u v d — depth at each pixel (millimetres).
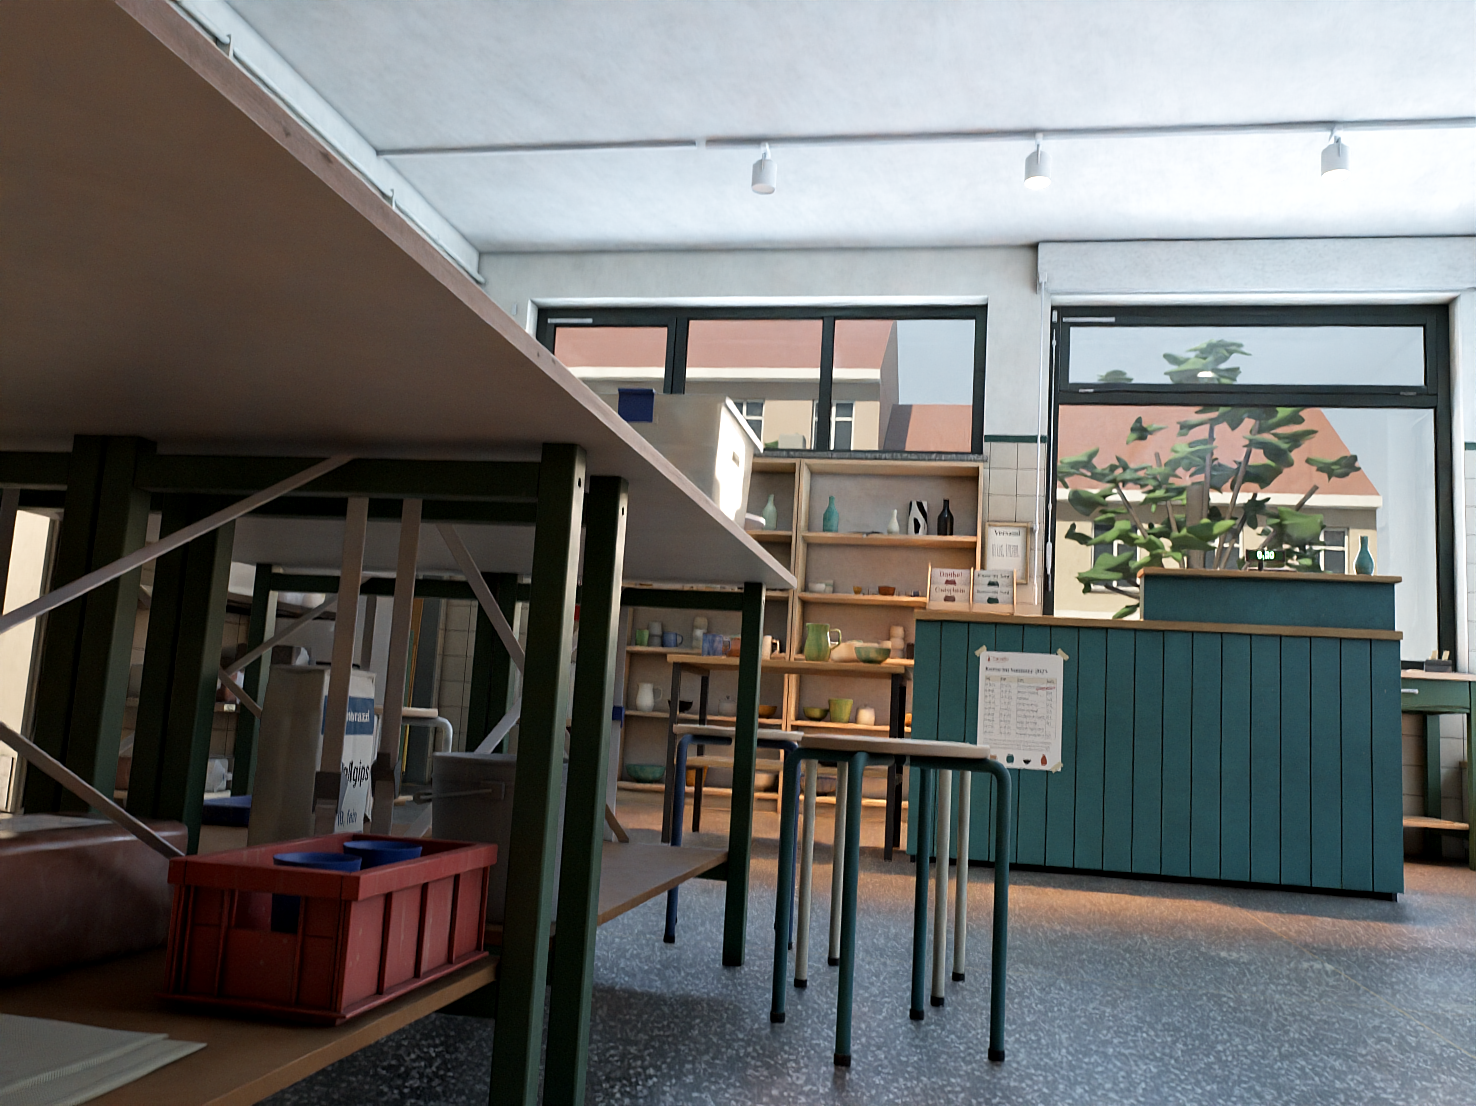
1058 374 7283
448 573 2764
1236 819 4418
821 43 5240
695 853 2443
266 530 2222
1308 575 4447
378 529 2120
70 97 620
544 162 6539
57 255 851
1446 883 5078
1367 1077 1896
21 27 556
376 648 5585
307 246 806
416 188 6968
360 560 1412
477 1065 1674
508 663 2642
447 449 1420
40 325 1022
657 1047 1821
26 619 913
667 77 5595
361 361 1072
